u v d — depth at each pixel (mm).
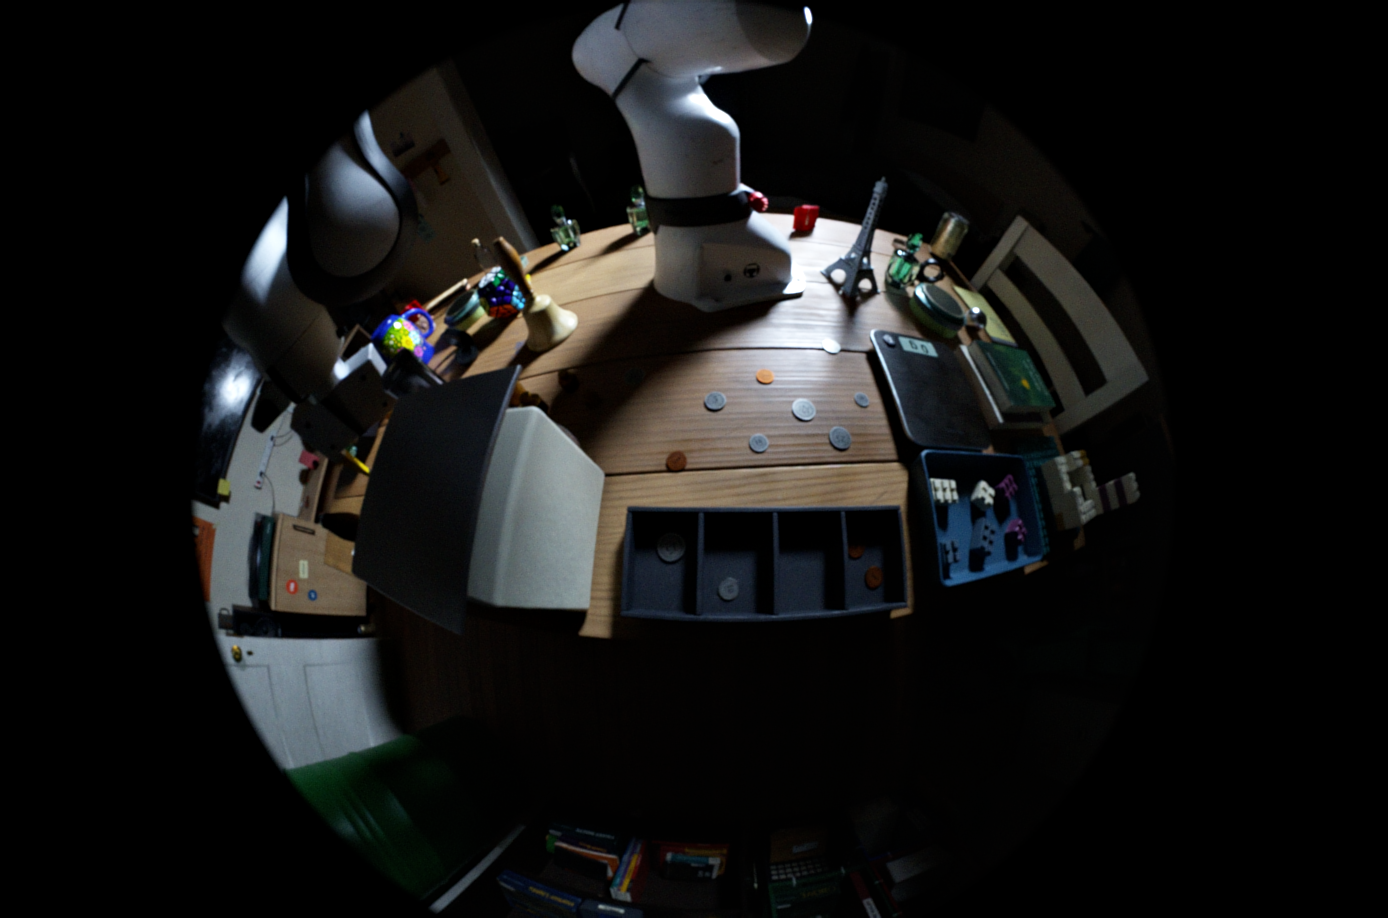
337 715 409
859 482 239
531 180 945
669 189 193
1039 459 207
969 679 459
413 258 845
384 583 94
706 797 665
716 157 157
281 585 399
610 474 268
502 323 378
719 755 726
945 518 214
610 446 276
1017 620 548
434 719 801
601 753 757
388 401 201
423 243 792
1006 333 275
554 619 231
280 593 383
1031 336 238
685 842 528
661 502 254
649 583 230
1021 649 399
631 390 295
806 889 240
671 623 222
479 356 358
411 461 114
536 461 152
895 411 257
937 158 690
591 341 327
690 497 252
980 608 606
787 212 1130
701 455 263
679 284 310
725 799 654
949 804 320
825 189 913
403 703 823
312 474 753
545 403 294
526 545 143
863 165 866
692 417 276
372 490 114
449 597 89
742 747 729
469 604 241
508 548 128
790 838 495
